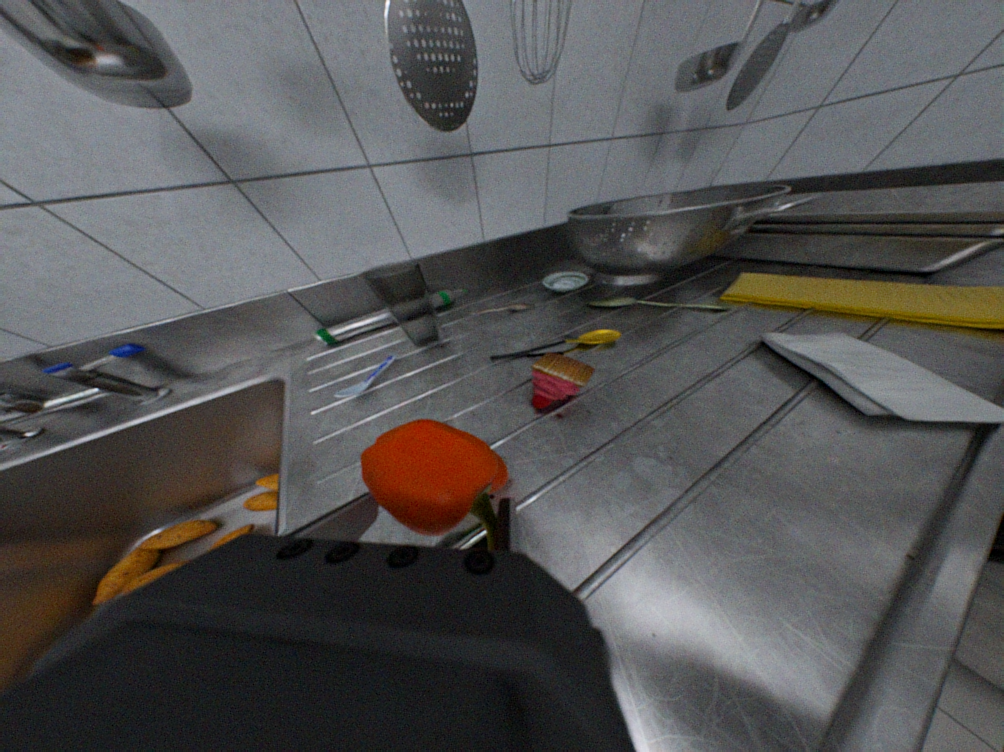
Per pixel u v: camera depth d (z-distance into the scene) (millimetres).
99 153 237
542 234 566
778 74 578
